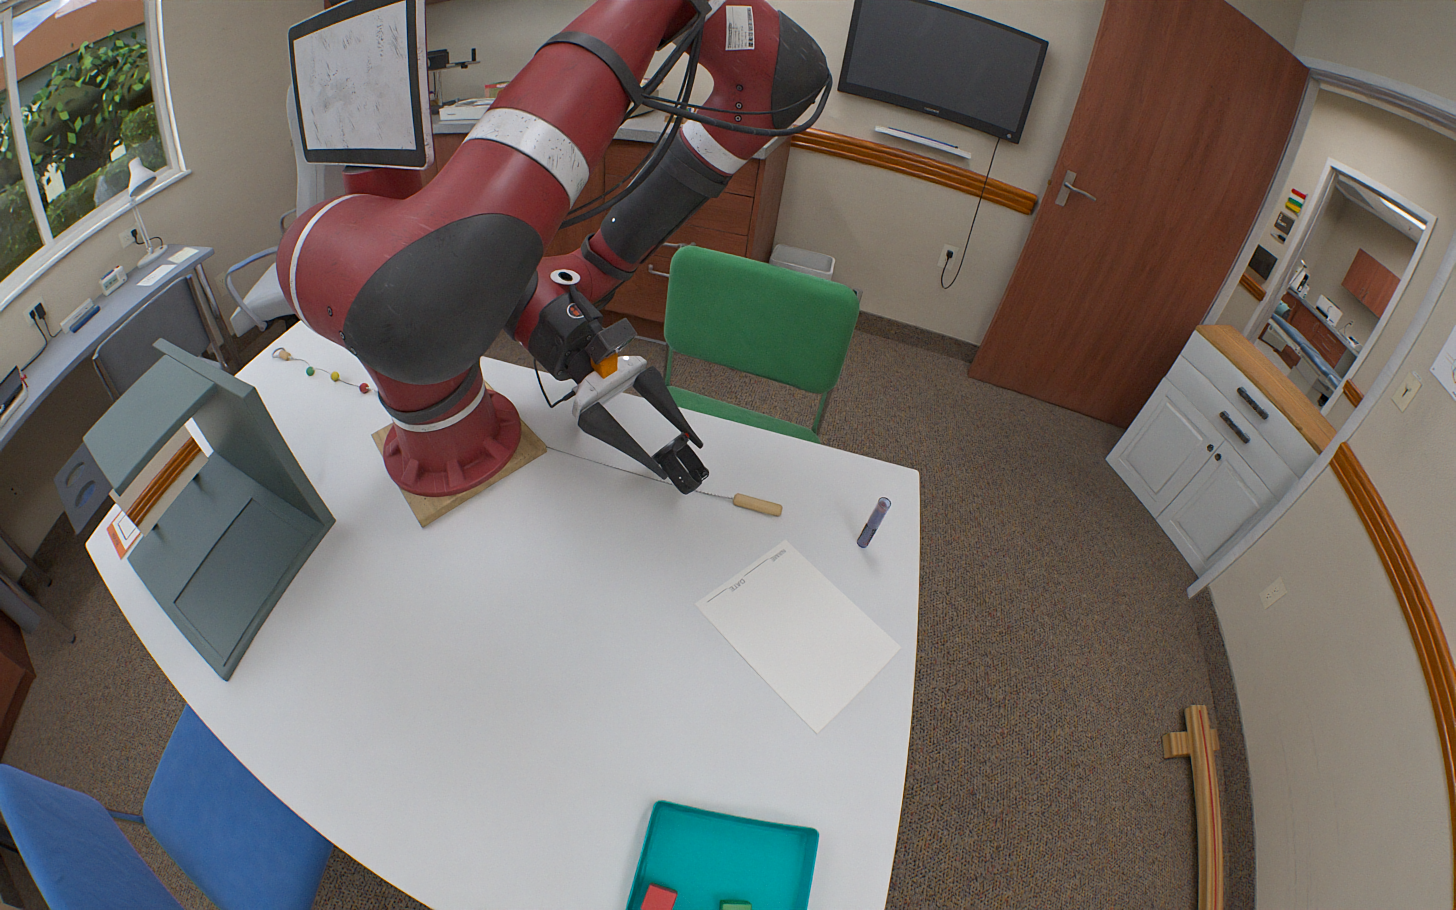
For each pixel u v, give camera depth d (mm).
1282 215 2059
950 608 1358
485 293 307
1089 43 1244
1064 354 2019
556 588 527
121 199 840
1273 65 824
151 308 704
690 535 606
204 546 426
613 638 496
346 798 304
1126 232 1569
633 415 744
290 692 358
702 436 731
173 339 813
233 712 313
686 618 526
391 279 268
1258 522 1226
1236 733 916
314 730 341
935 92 1556
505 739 396
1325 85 1231
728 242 1676
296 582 451
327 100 305
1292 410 1111
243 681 343
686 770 406
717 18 384
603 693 451
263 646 381
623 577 551
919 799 950
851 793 401
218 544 436
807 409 1925
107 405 985
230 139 1270
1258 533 1135
